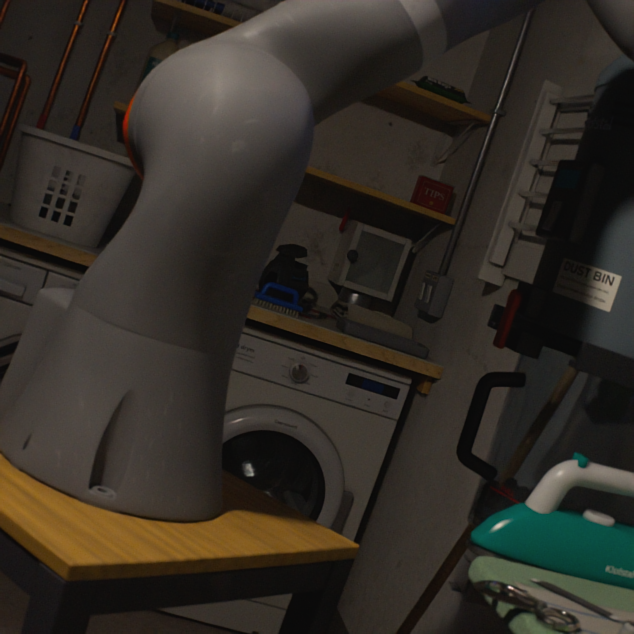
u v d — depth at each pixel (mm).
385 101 3316
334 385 2813
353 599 2892
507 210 2522
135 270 943
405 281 3393
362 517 3054
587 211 1416
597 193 1415
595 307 1388
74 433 940
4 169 3129
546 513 1215
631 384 1338
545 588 1086
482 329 2617
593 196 1415
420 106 3209
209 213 922
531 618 970
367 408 2839
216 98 910
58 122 3134
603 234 1396
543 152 2538
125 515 936
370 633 2675
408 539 2642
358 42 1009
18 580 813
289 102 940
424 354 2784
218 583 932
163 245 931
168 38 2884
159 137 932
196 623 2866
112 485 953
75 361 961
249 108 914
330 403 2822
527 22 2922
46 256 2708
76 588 788
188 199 917
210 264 942
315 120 1075
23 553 813
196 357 971
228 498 1107
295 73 1043
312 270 3355
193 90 920
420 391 2848
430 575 2427
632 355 1365
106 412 943
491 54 3245
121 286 949
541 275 1491
